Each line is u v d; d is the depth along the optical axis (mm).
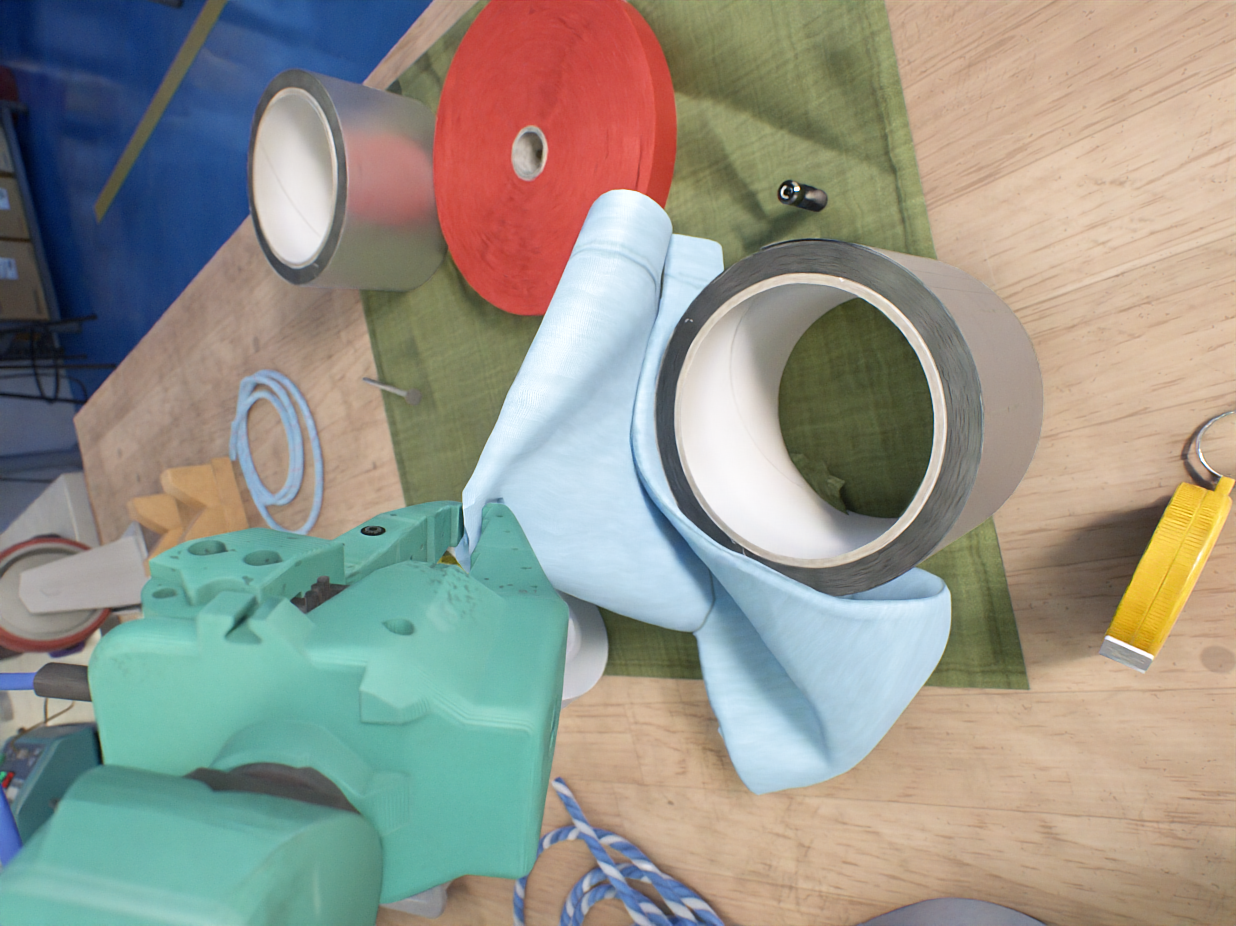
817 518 276
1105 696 244
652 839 388
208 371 667
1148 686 236
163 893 65
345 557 154
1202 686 227
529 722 106
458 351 434
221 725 107
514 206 363
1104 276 228
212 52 2470
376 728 106
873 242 271
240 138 2431
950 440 199
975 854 279
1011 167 240
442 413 452
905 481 275
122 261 3271
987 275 249
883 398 276
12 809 979
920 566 276
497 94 359
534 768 108
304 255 429
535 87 343
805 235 287
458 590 125
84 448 942
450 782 109
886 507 281
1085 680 247
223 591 106
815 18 273
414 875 116
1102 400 233
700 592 276
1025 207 239
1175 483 224
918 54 254
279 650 102
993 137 243
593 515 228
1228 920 231
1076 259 232
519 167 359
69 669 133
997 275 247
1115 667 241
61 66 3413
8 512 3738
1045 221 236
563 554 221
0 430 3790
